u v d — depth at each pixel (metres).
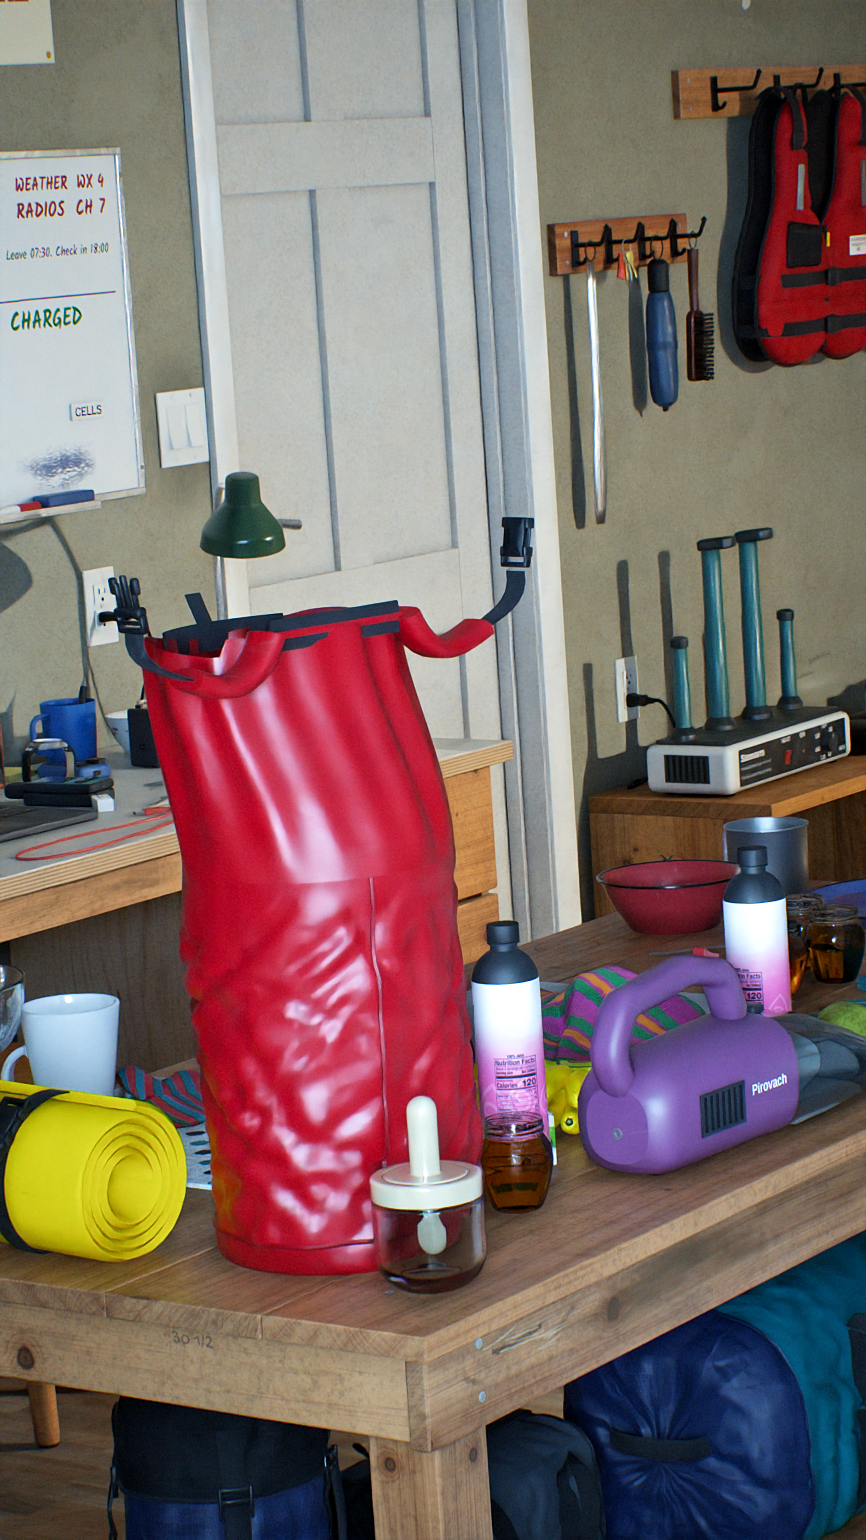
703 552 6.991
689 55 7.240
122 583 2.722
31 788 5.335
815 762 7.121
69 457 5.831
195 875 2.873
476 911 5.663
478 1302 2.780
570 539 6.967
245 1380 2.901
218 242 6.105
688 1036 3.139
